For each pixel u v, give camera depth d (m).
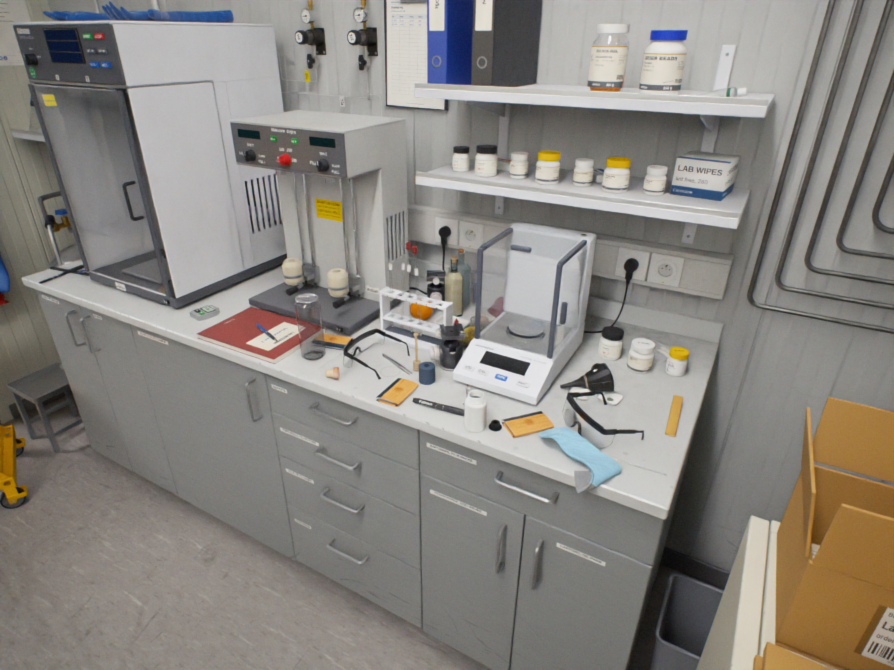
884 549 0.598
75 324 2.028
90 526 2.179
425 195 1.914
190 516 2.225
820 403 1.545
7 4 2.375
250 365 1.530
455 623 1.584
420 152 1.857
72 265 2.139
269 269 2.105
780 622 0.717
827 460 0.796
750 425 1.668
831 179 1.303
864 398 1.485
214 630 1.799
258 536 1.974
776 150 1.363
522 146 1.676
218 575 1.982
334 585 1.947
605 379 1.344
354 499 1.589
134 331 1.834
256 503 1.885
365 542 1.649
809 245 1.378
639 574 1.178
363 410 1.414
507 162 1.607
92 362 2.083
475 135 1.736
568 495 1.189
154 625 1.814
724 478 1.778
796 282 1.456
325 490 1.624
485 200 1.808
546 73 1.559
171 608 1.868
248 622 1.823
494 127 1.696
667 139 1.473
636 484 1.099
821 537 0.842
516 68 1.443
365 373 1.458
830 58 1.245
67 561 2.034
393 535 1.564
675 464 1.150
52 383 2.564
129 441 2.199
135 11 1.545
